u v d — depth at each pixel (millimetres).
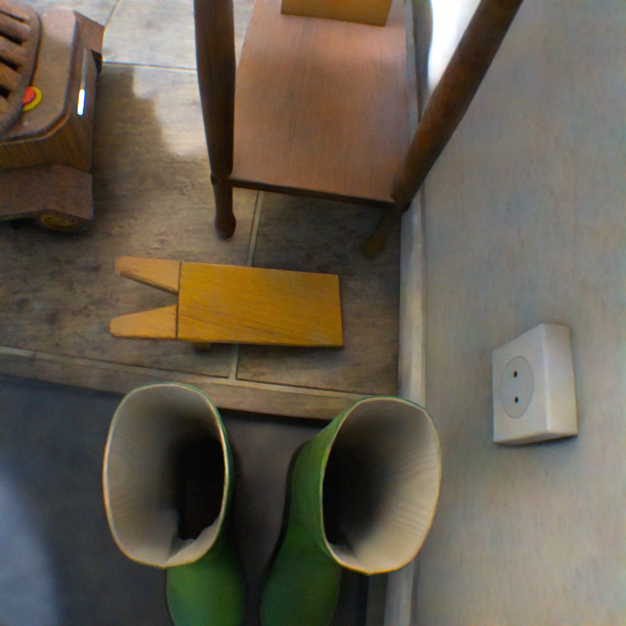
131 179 791
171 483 527
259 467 648
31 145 590
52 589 551
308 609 540
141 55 901
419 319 686
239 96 667
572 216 347
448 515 502
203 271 683
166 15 955
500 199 481
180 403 368
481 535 420
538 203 402
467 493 466
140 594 566
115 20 934
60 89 602
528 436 331
